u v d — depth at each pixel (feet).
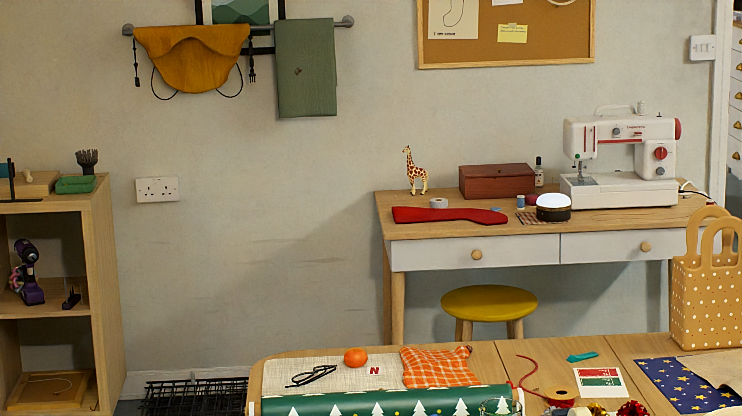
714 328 9.246
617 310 14.888
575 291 14.798
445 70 14.032
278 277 14.563
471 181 13.698
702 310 9.198
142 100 13.944
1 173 13.291
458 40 13.926
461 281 14.692
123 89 13.901
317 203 14.356
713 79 14.174
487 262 12.735
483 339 14.896
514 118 14.216
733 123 24.030
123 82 13.881
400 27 13.881
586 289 14.798
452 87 14.087
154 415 13.586
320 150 14.197
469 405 8.050
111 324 13.724
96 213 13.089
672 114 14.299
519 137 14.277
